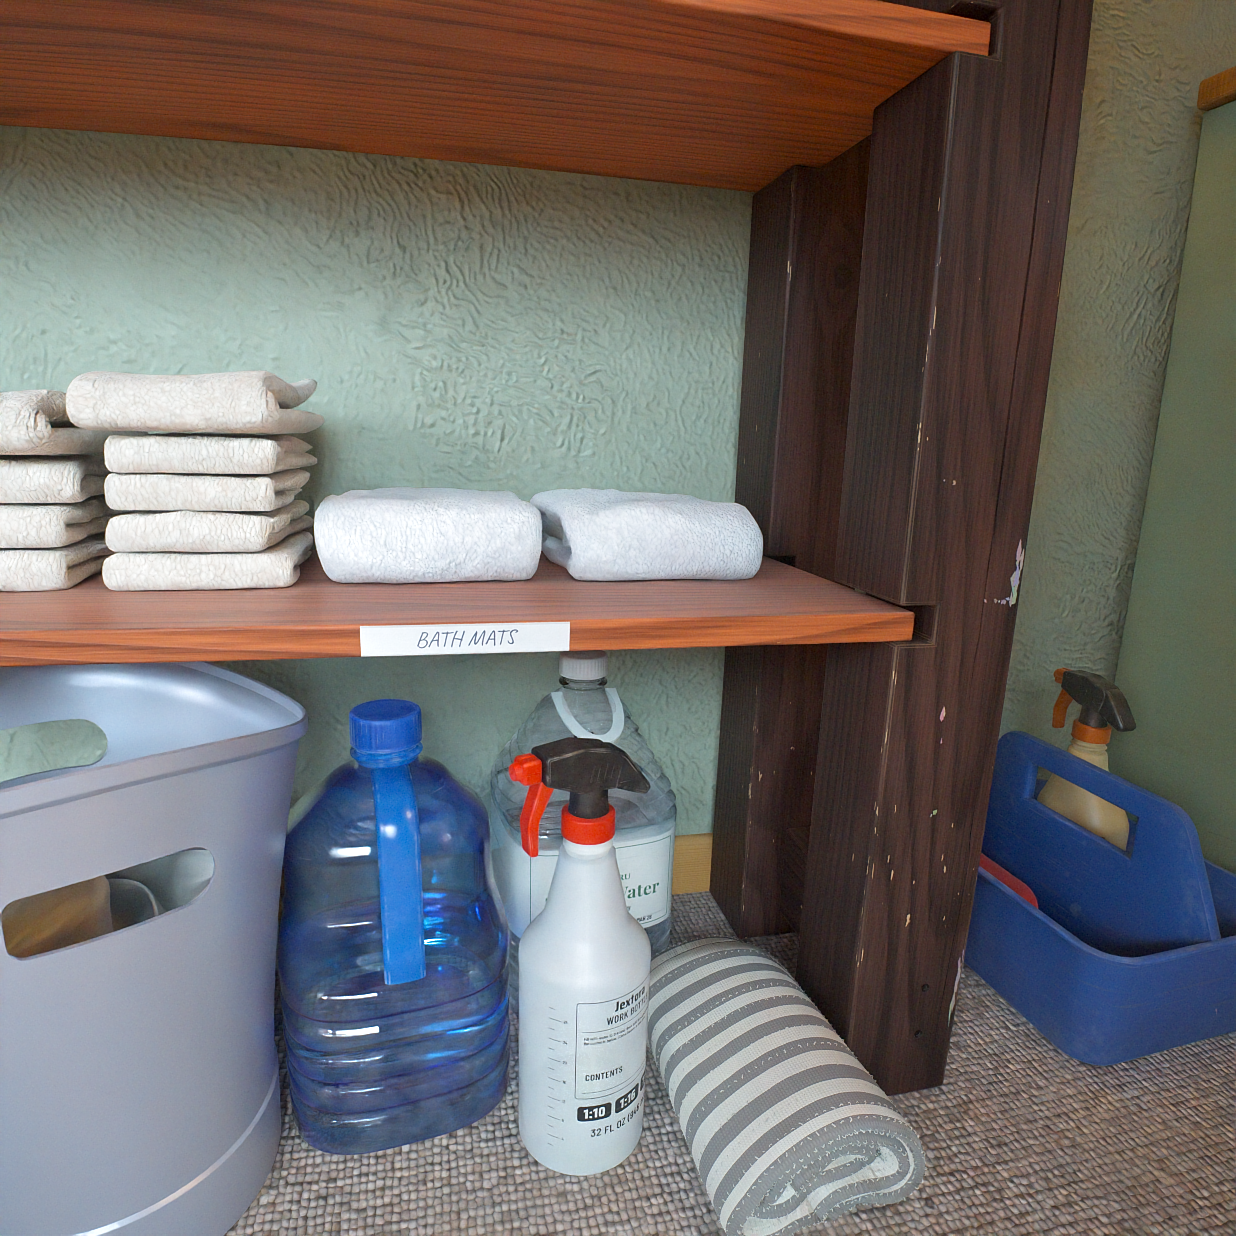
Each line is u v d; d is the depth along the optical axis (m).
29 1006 0.356
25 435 0.441
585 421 0.733
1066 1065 0.620
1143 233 0.817
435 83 0.495
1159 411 0.870
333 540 0.512
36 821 0.331
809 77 0.470
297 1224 0.475
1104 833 0.756
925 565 0.492
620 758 0.493
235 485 0.491
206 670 0.567
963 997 0.698
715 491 0.777
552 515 0.621
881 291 0.506
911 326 0.475
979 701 0.523
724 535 0.568
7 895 0.335
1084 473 0.865
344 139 0.596
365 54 0.457
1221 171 0.751
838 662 0.572
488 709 0.774
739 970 0.605
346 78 0.489
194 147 0.618
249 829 0.423
